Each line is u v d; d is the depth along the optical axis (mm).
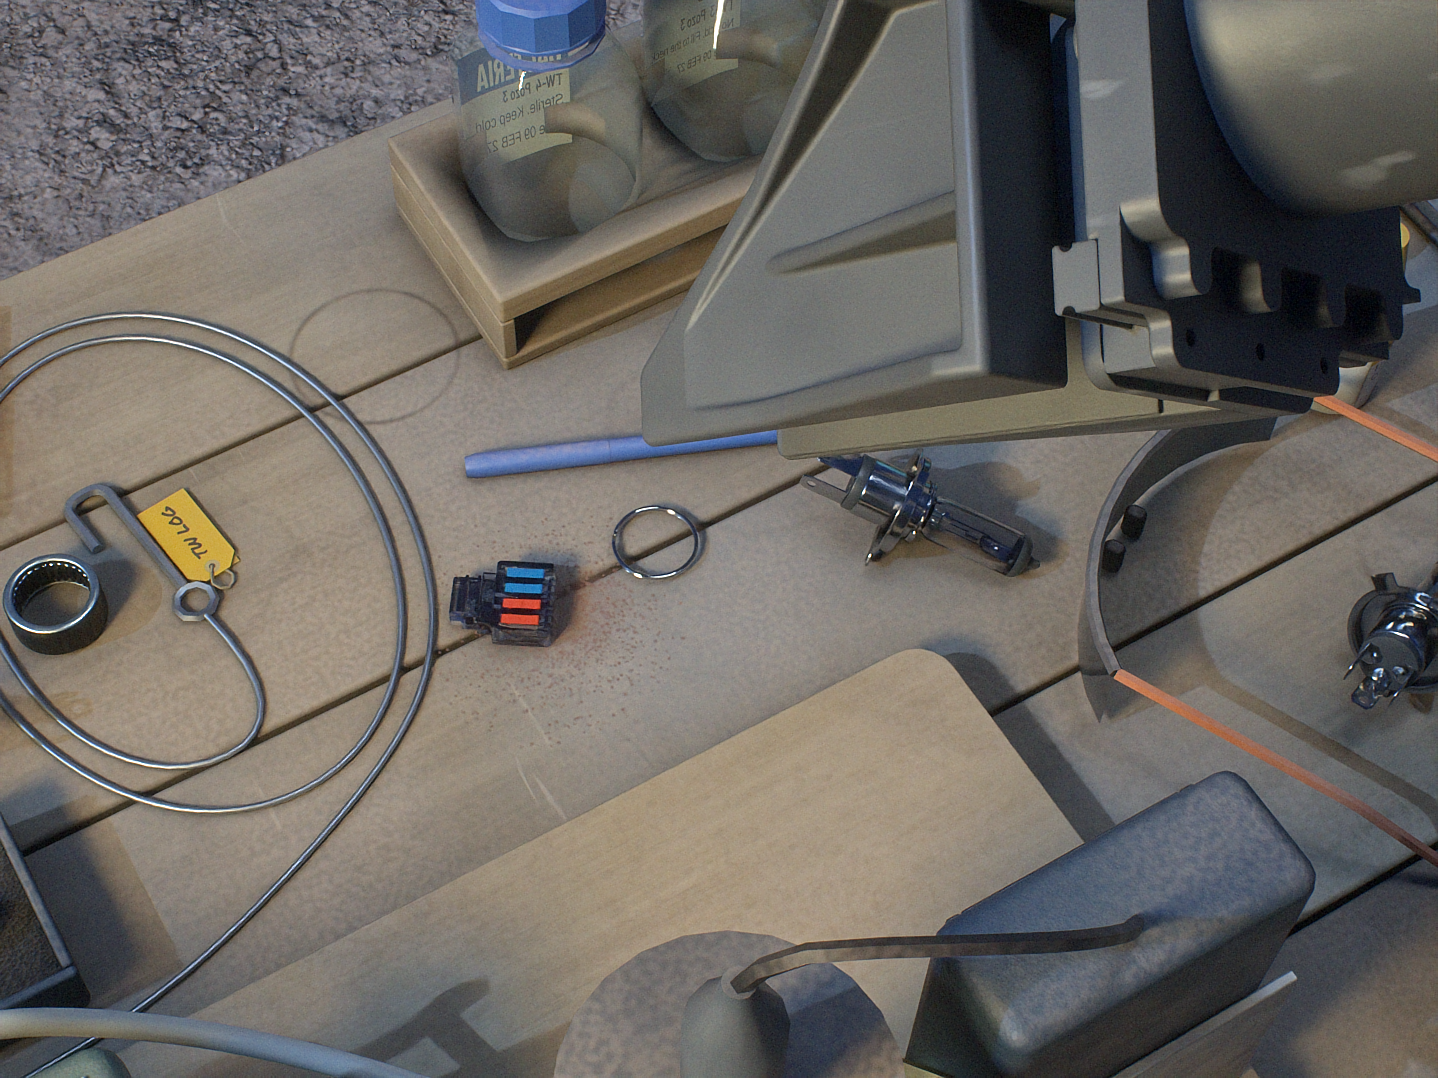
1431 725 846
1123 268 299
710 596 869
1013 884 636
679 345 365
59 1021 651
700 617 864
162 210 1737
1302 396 362
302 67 1816
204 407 910
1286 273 328
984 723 822
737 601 868
